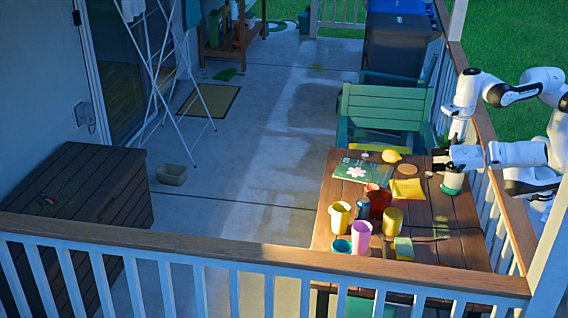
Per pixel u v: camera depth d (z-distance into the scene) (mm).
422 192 2415
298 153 4119
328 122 4606
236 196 3587
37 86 2858
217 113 4696
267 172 3864
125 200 2869
